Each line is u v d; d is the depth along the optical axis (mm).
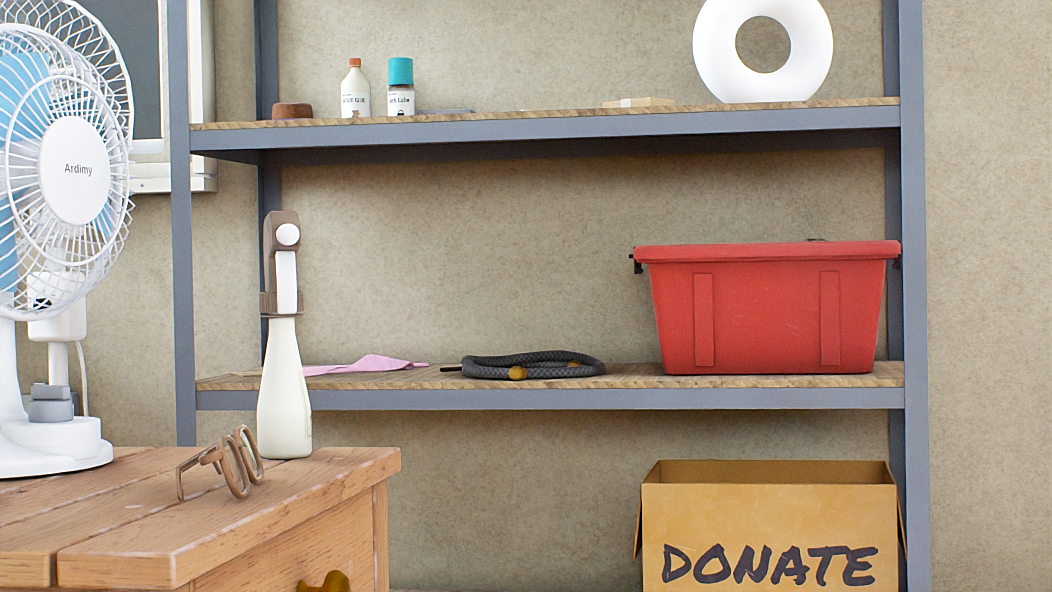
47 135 1095
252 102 2996
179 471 972
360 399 2503
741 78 2454
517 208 2908
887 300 2786
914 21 2336
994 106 2752
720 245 2454
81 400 3071
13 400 1149
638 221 2868
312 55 2973
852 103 2357
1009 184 2750
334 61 2965
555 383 2447
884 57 2778
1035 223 2744
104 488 1038
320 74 2971
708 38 2447
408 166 2944
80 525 887
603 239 2881
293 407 1175
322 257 2977
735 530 2456
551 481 2907
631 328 2875
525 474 2915
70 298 1144
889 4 2775
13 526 888
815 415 2818
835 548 2429
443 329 2938
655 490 2477
